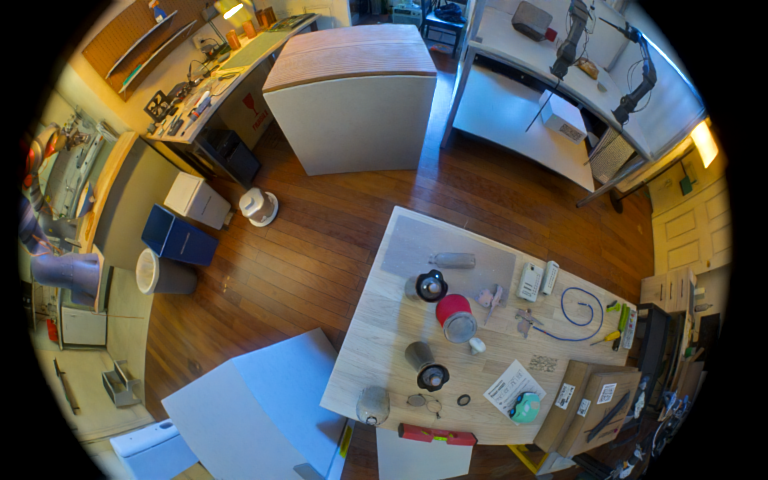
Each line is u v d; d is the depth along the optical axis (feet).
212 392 1.325
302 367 2.409
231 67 2.866
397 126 3.512
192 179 3.525
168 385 3.676
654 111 1.226
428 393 1.641
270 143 5.313
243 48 3.103
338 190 4.829
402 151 4.228
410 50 2.587
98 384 2.010
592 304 1.704
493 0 2.676
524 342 1.694
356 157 4.387
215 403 1.296
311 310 4.218
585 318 1.676
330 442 1.629
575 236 4.326
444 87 5.643
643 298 3.452
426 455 1.745
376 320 1.830
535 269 1.777
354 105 3.005
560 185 4.697
